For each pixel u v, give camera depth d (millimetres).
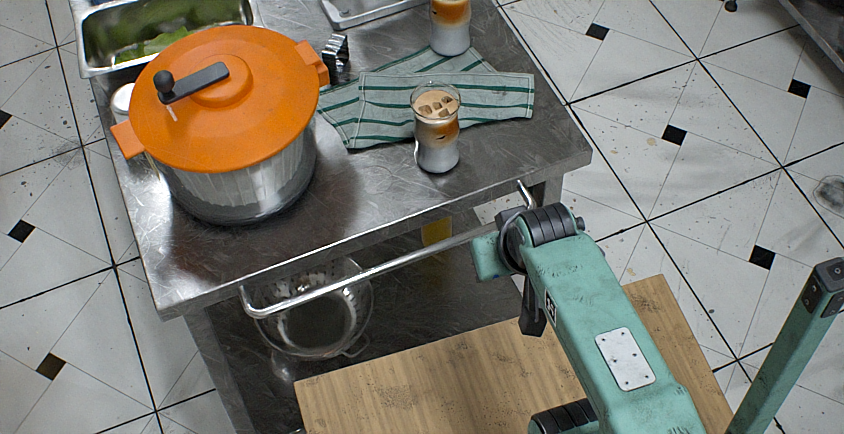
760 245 2567
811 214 2617
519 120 1676
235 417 1908
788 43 2983
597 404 851
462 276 2261
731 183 2684
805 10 2724
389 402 1396
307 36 1807
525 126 1668
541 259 944
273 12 1847
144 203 1603
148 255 1545
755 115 2820
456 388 1405
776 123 2801
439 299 2229
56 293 2553
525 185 1623
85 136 2857
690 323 2444
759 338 2412
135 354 2444
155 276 1523
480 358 1430
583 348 866
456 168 1622
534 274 951
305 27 1820
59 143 2846
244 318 2217
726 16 3055
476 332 1455
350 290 2214
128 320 2501
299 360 2153
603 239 2594
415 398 1398
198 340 1653
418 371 1422
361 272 1536
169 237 1563
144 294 2543
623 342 865
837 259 910
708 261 2545
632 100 2864
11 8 3195
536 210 986
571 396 1391
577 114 2839
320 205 1589
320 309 2217
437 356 1435
